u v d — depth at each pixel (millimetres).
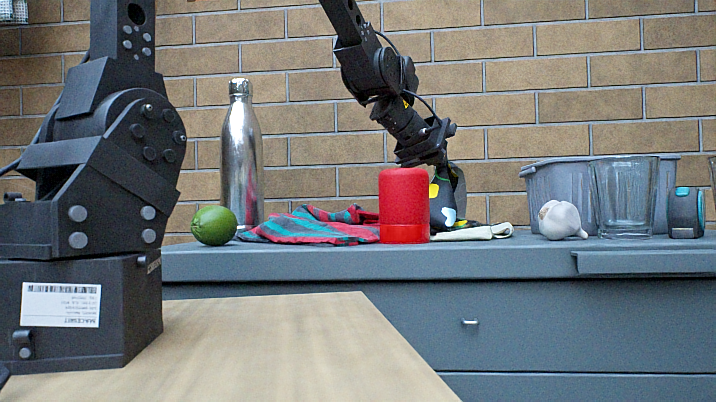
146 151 319
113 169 299
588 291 572
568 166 698
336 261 588
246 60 1092
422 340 592
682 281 562
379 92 746
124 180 305
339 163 1067
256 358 292
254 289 615
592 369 571
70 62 1136
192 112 1104
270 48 1087
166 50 1112
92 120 313
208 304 477
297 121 1078
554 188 712
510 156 1029
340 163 1067
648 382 564
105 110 308
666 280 564
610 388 569
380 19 1062
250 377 258
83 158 288
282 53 1084
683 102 995
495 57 1035
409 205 626
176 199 342
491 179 1033
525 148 1026
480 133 1036
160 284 362
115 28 331
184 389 242
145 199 317
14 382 259
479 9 1040
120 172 303
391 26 1059
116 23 331
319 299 490
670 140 996
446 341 589
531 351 578
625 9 1008
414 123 775
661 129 998
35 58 1146
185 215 1103
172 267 609
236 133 836
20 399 234
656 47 1001
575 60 1018
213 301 493
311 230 692
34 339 275
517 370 580
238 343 328
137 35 345
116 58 330
